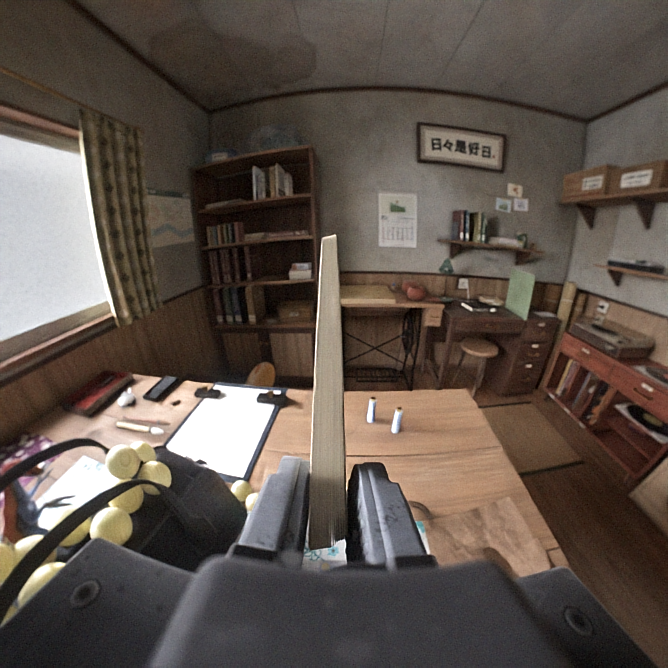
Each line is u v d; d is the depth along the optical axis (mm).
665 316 762
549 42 570
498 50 704
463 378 1921
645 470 612
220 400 675
